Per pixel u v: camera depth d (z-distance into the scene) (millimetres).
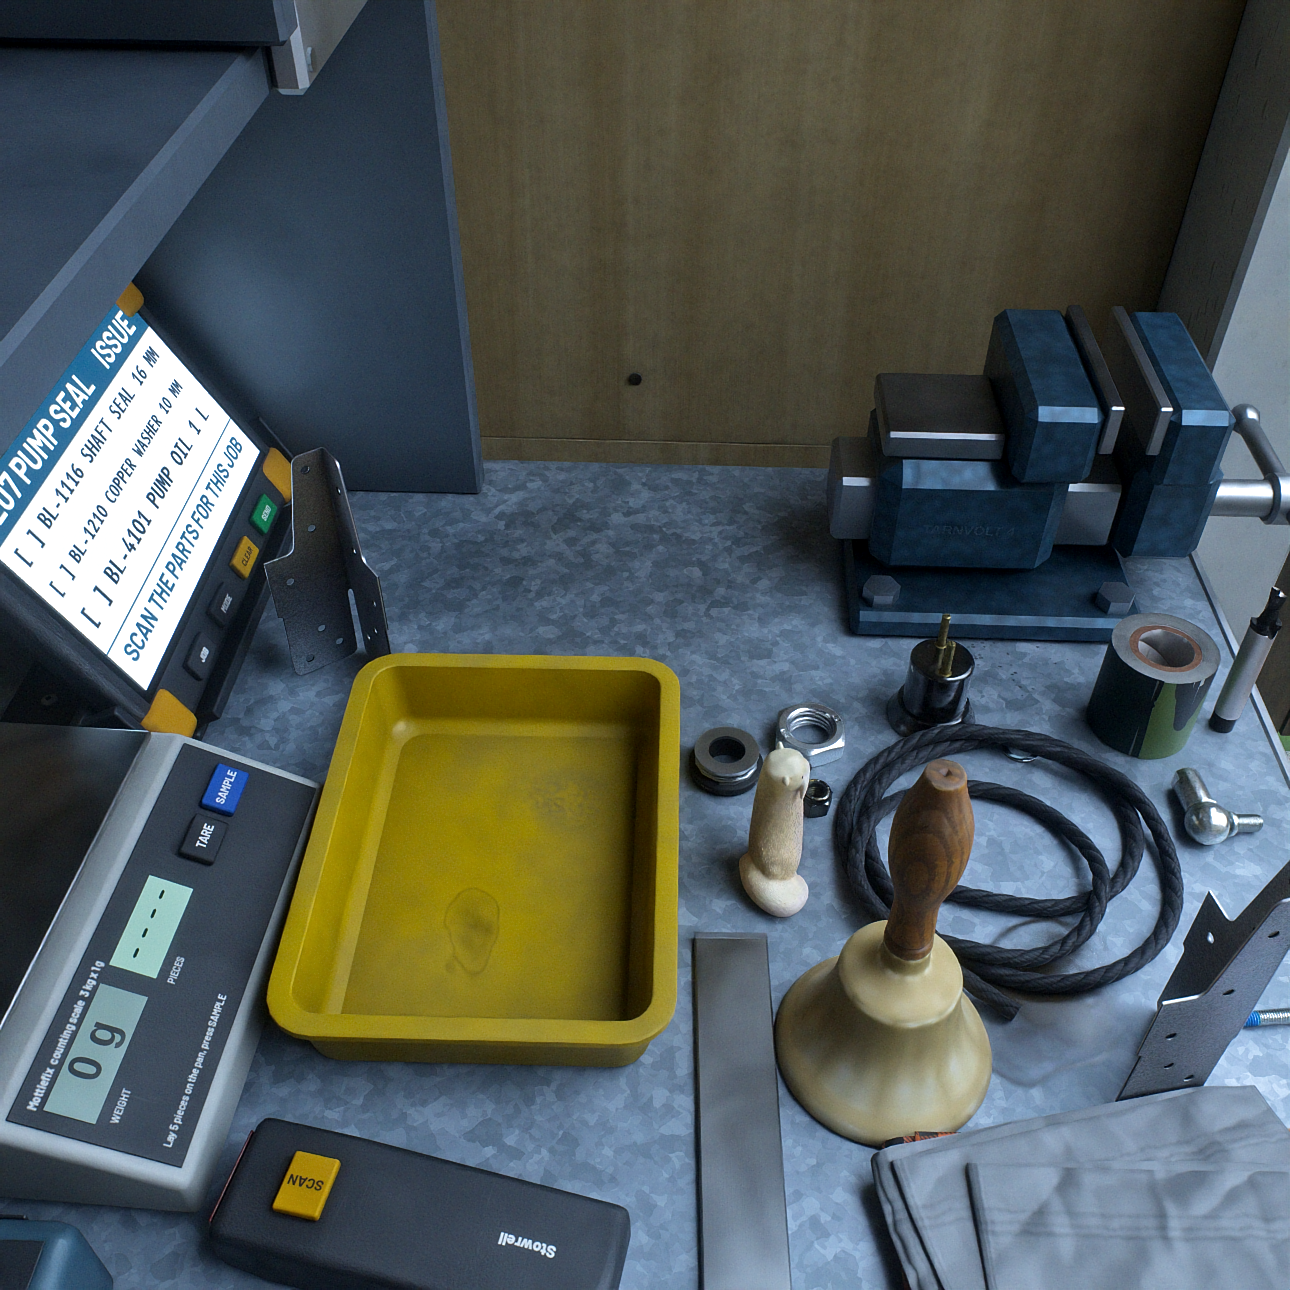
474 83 731
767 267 799
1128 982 513
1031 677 643
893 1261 433
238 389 716
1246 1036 495
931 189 761
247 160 627
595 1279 407
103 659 561
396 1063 487
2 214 301
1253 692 634
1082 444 600
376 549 720
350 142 618
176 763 528
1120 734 600
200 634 618
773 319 823
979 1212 428
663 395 865
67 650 546
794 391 858
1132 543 663
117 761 517
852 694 634
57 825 492
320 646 640
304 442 738
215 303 680
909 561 667
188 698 601
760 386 856
